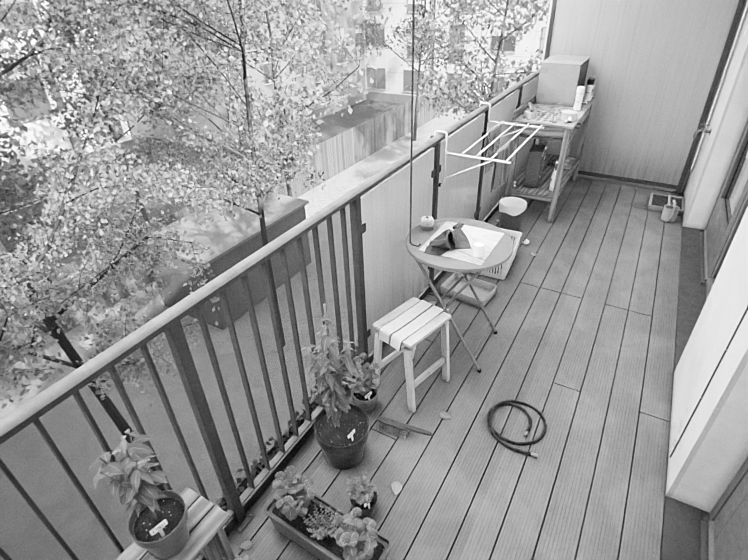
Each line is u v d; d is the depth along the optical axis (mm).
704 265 3459
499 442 2235
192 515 1431
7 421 1021
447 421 2351
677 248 3718
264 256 1618
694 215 3950
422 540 1856
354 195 2039
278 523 1822
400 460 2169
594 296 3206
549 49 4548
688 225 4012
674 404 2336
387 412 2411
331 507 1844
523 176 4441
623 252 3689
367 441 2264
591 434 2255
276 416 1970
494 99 3476
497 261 2293
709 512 1905
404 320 2333
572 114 3769
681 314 3010
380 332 2282
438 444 2237
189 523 1410
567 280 3380
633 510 1927
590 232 3984
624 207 4383
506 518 1920
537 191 4138
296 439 2167
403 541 1855
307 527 1791
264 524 1929
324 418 2151
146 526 1292
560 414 2364
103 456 1172
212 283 1471
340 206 1959
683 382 2283
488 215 4195
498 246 2417
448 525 1904
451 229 2587
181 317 1360
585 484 2035
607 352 2734
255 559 1811
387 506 1981
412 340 2208
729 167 3615
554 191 4005
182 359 1414
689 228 3997
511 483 2052
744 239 1926
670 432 2241
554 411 2381
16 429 1023
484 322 3005
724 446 1725
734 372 1572
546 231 4022
